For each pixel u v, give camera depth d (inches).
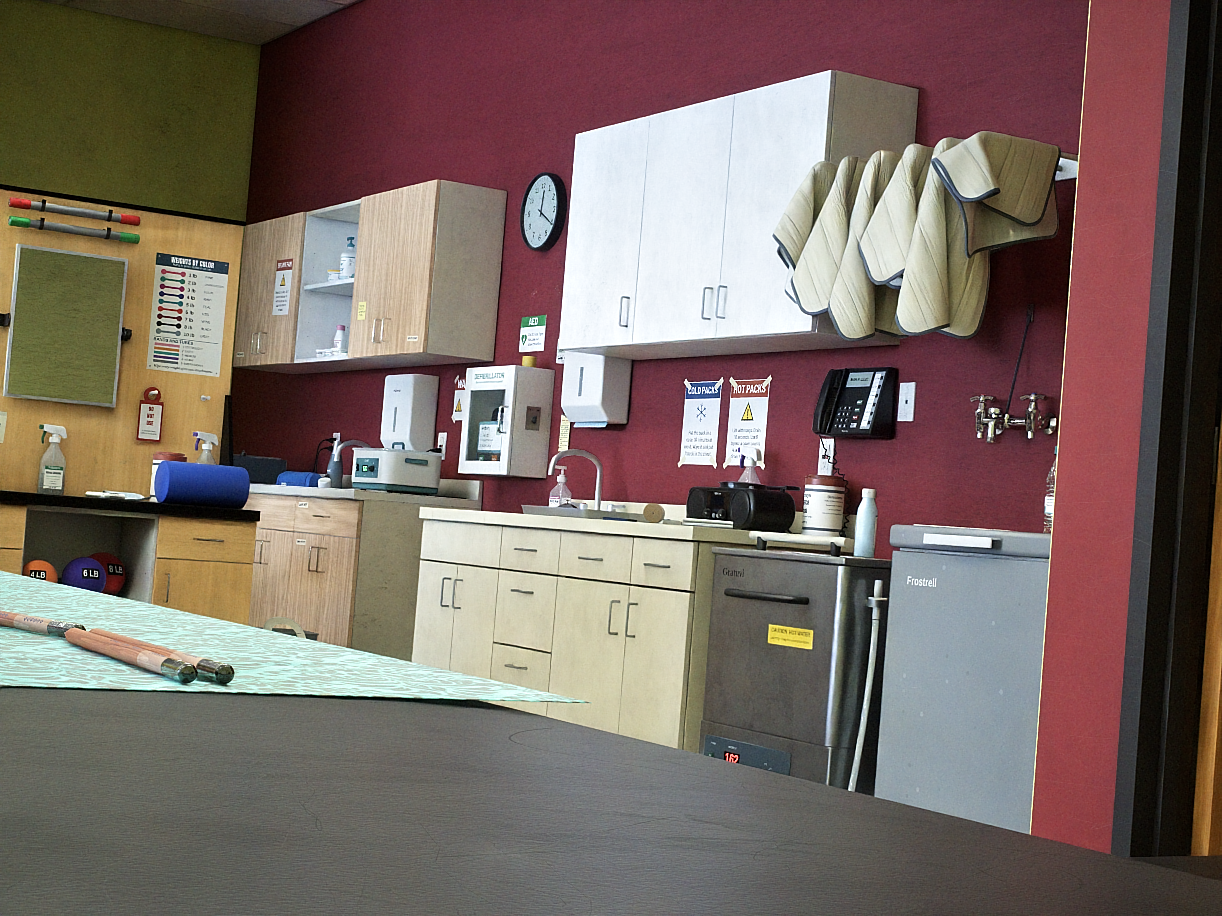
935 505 232.66
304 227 370.87
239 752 21.32
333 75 397.71
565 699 30.77
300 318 370.21
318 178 399.72
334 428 382.27
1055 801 156.78
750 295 245.11
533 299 319.52
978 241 208.97
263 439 412.74
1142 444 151.59
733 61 276.57
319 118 401.97
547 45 322.86
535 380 309.86
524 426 308.97
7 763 19.08
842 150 235.97
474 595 274.39
